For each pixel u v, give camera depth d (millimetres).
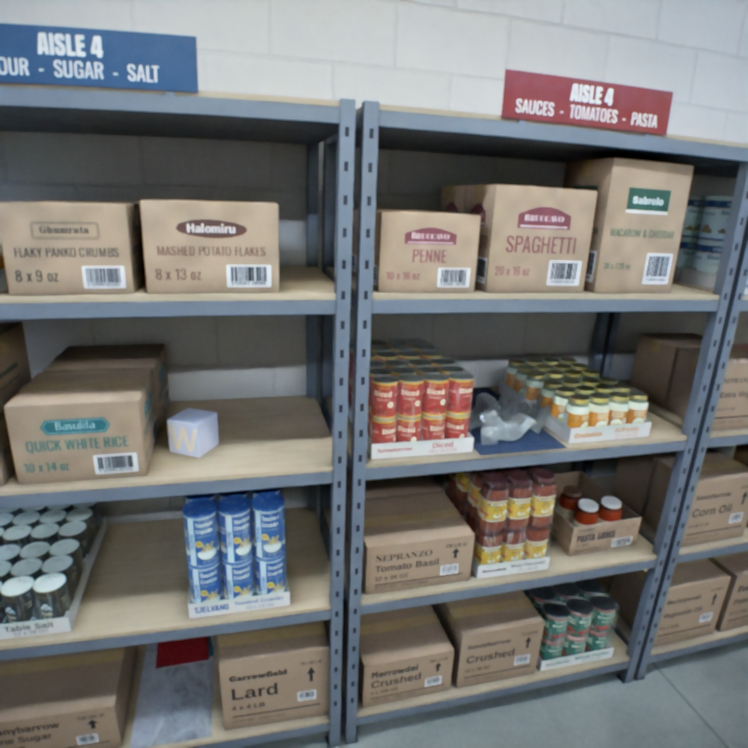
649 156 1596
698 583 2120
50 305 1207
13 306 1188
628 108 1394
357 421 1482
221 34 1640
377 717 1868
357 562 1630
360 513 1578
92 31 1063
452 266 1446
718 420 1866
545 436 1769
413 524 1794
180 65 1121
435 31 1787
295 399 2001
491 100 1904
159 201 1223
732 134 2182
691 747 1882
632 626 2267
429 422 1590
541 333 2252
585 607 2055
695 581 2131
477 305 1466
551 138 1371
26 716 1567
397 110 1262
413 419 1566
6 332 1376
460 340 2170
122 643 1525
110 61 1087
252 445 1621
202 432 1530
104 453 1373
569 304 1536
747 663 2257
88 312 1232
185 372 1941
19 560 1610
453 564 1767
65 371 1558
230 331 1936
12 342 1413
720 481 1962
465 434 1632
